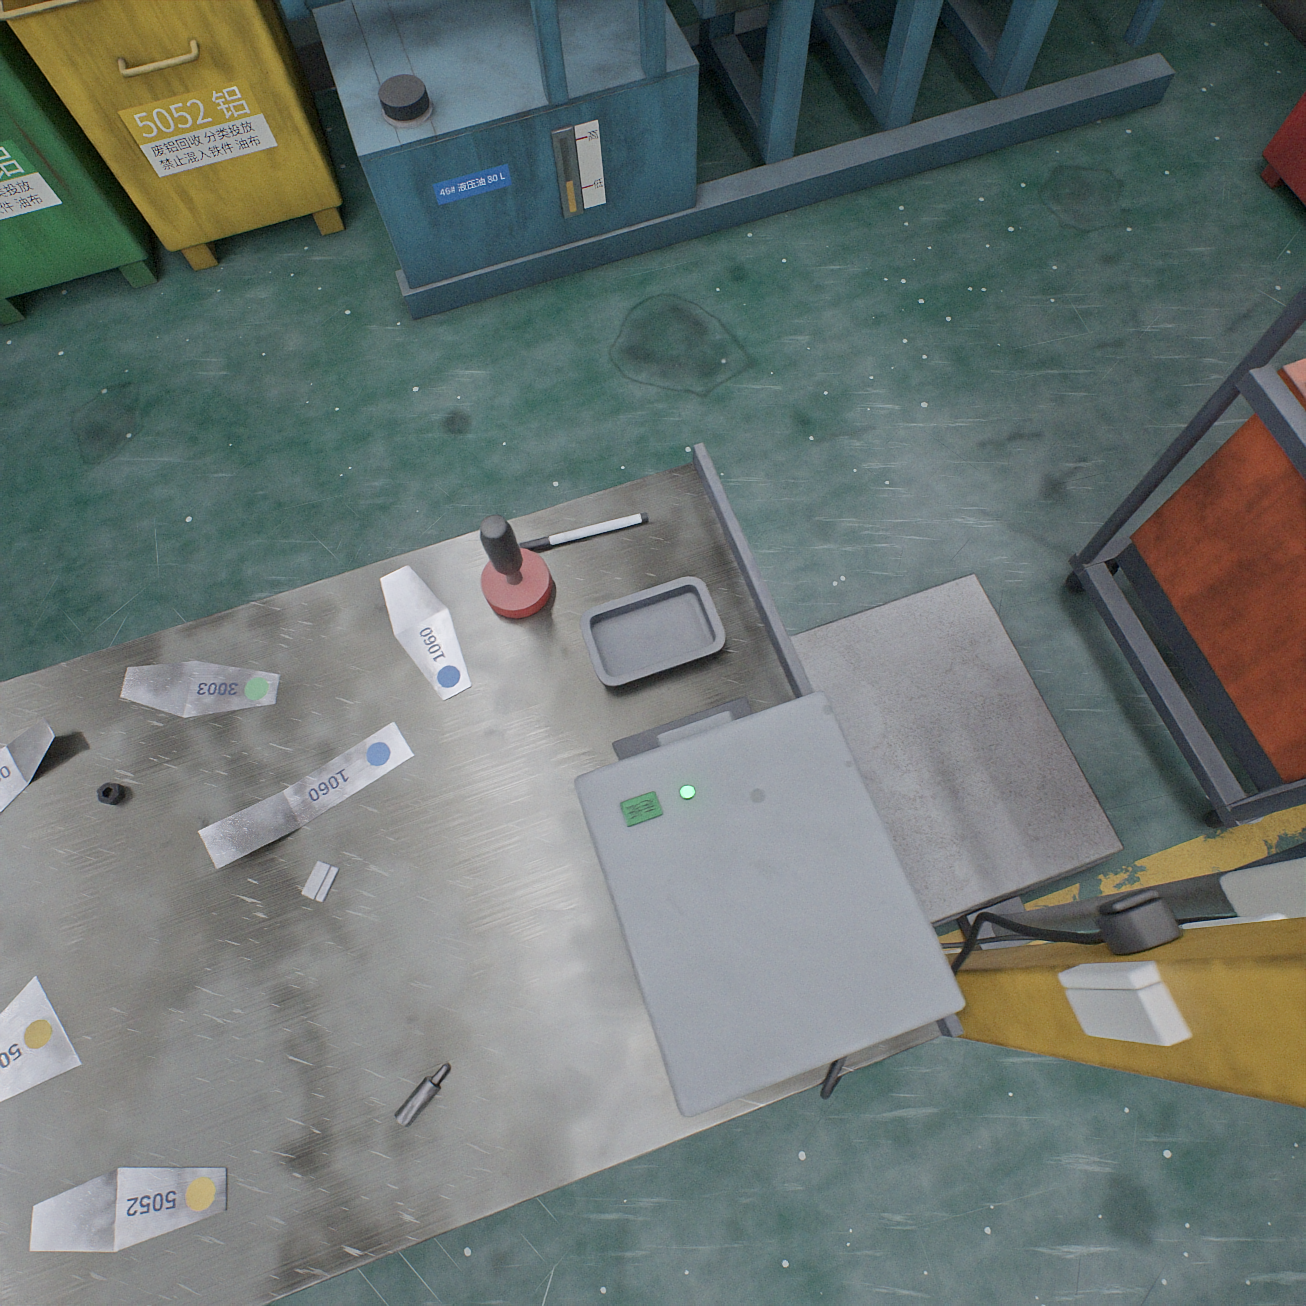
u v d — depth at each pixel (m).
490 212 1.863
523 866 0.778
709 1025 0.561
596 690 0.836
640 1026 0.728
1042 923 1.251
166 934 0.765
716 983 0.570
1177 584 1.413
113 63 1.653
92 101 1.698
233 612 0.876
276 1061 0.726
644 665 0.839
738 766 0.622
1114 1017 0.444
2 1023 0.740
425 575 0.885
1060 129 2.198
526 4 1.797
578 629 0.859
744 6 1.714
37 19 1.553
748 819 0.608
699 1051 0.556
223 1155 0.702
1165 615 1.502
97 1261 0.678
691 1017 0.563
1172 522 1.378
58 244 1.925
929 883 1.461
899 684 1.589
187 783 0.814
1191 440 1.206
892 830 1.494
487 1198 0.686
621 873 0.597
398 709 0.834
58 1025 0.739
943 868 1.469
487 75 1.724
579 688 0.837
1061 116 2.160
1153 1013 0.409
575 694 0.835
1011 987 0.605
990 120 2.116
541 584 0.854
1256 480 1.196
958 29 2.199
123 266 2.041
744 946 0.578
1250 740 1.404
